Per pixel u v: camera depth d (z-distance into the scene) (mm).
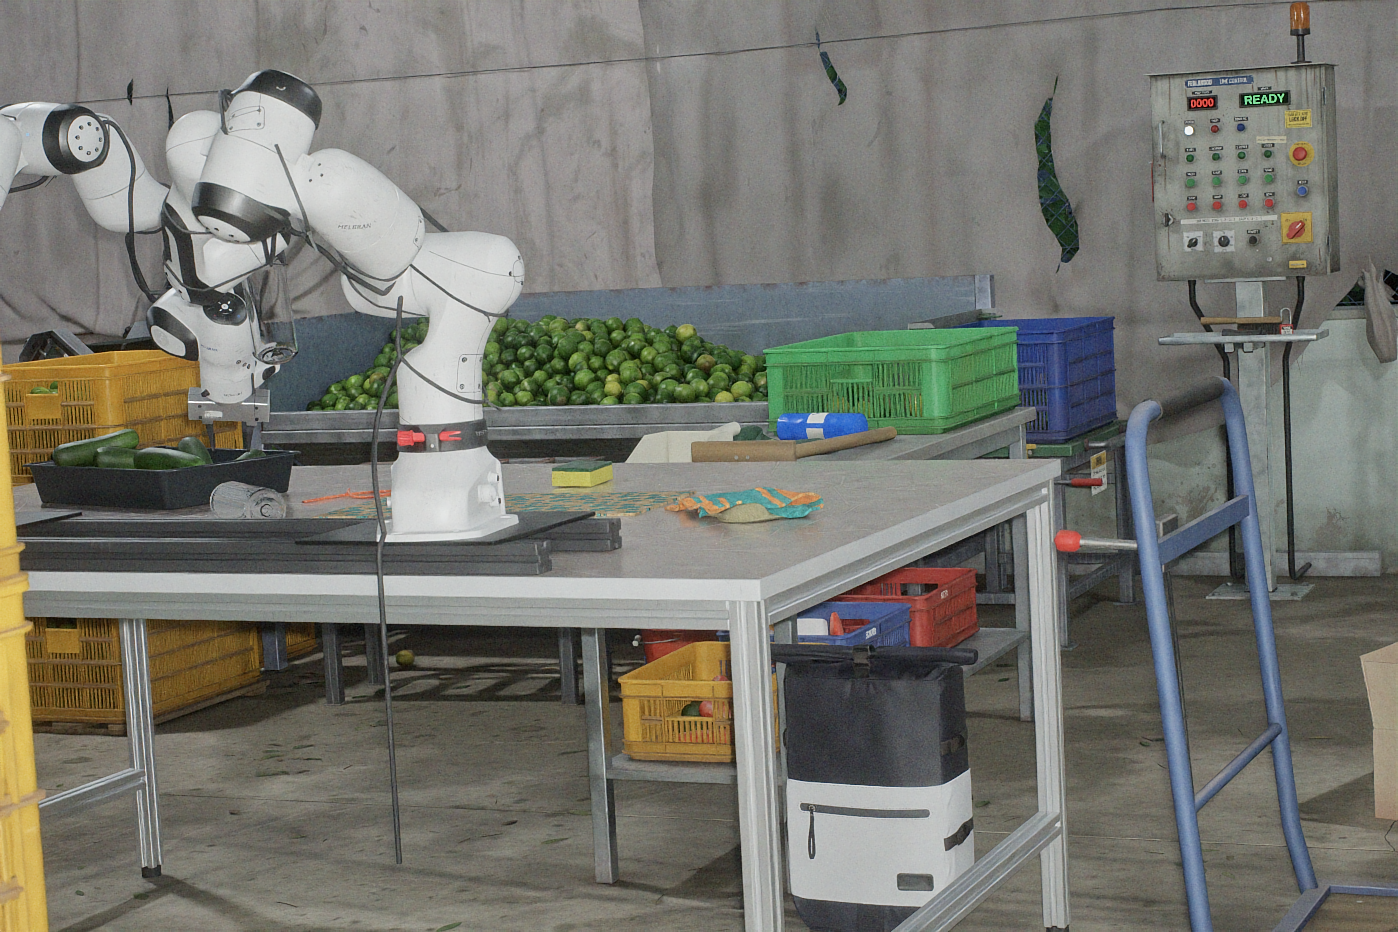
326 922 4757
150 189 4081
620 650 7475
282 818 5603
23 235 9812
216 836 5471
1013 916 4556
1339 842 4934
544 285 9027
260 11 9323
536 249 9013
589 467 4322
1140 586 8126
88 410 6533
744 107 8648
